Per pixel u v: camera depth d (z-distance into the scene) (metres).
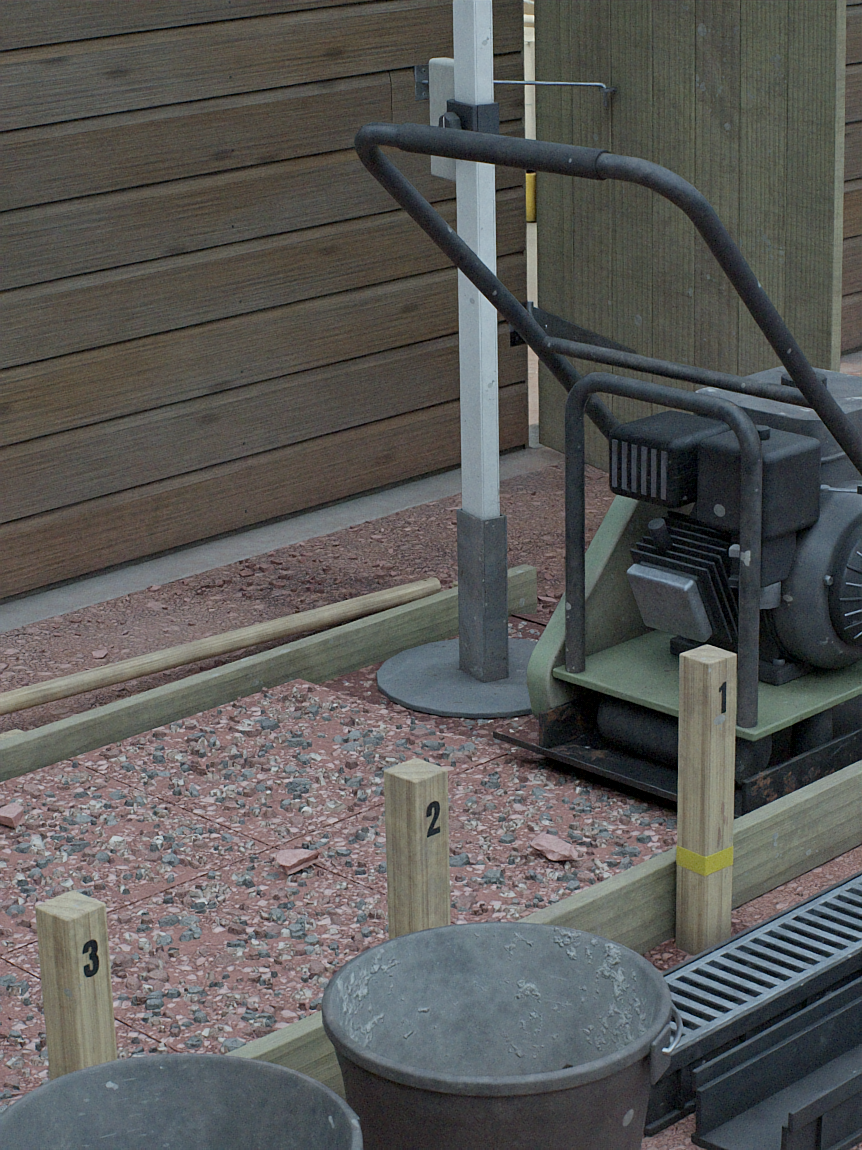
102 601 4.191
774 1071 2.645
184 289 4.294
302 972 2.833
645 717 3.345
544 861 3.089
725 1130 2.590
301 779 3.320
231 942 2.889
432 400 4.753
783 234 4.172
